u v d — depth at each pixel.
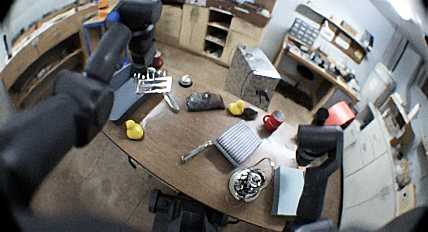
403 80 0.892
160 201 0.836
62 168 0.804
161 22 2.265
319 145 0.283
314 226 0.215
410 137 0.575
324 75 1.659
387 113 1.051
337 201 1.212
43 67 0.904
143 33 0.323
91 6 1.042
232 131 0.623
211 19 2.045
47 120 0.087
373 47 1.327
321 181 0.254
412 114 0.516
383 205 0.484
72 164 0.887
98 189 0.869
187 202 0.556
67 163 0.864
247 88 1.038
